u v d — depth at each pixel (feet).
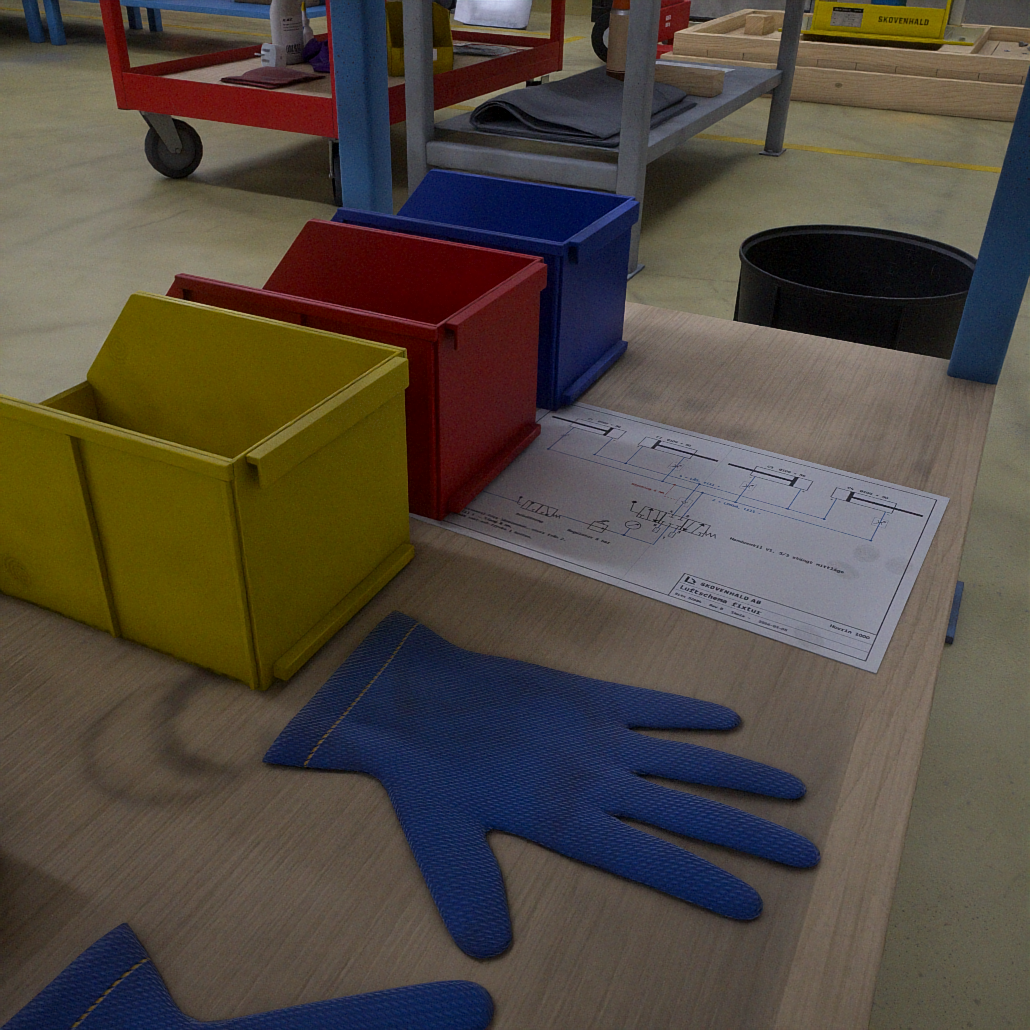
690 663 1.767
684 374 2.809
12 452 1.671
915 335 3.188
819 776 1.550
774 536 2.114
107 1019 1.178
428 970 1.260
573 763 1.539
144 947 1.278
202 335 1.995
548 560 2.020
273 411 2.007
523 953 1.283
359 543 1.842
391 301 2.484
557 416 2.565
